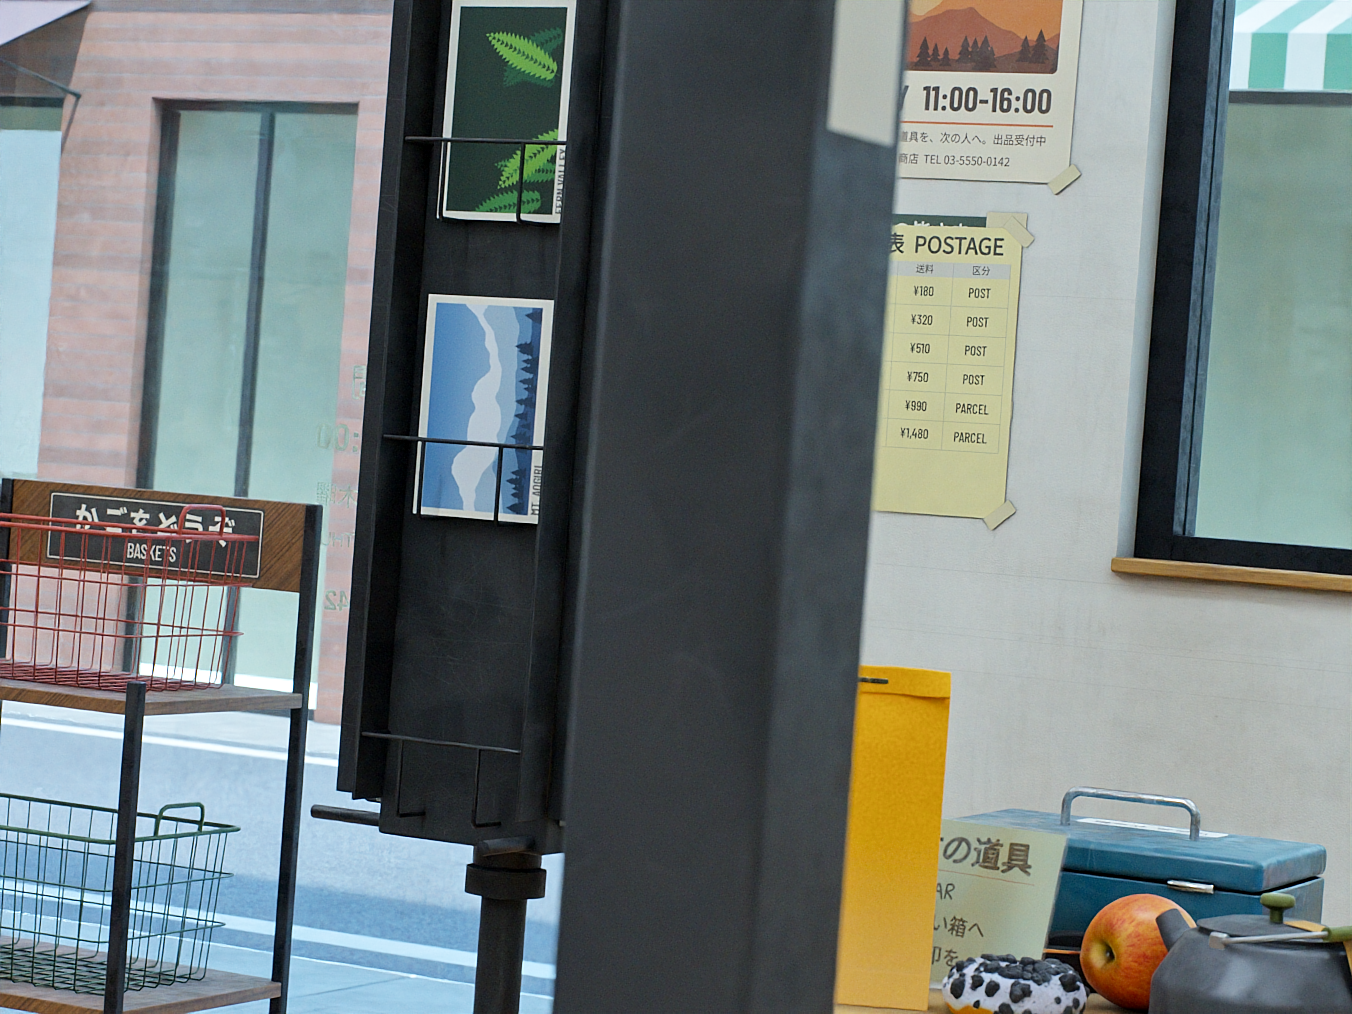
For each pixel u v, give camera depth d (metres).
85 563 3.642
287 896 3.834
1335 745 3.379
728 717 0.913
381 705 2.353
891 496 3.602
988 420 3.554
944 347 3.578
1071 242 3.518
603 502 0.931
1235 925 1.963
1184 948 1.968
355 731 2.376
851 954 2.025
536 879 2.376
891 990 2.022
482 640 2.330
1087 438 3.505
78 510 3.983
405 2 2.370
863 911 2.026
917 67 3.599
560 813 2.300
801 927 0.935
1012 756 3.535
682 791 0.918
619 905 0.926
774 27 0.911
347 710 2.379
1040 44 3.536
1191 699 3.448
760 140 0.912
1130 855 2.226
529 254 2.319
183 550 3.913
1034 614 3.528
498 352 2.316
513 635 2.319
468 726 2.333
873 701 2.038
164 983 3.759
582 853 0.932
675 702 0.920
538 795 2.293
